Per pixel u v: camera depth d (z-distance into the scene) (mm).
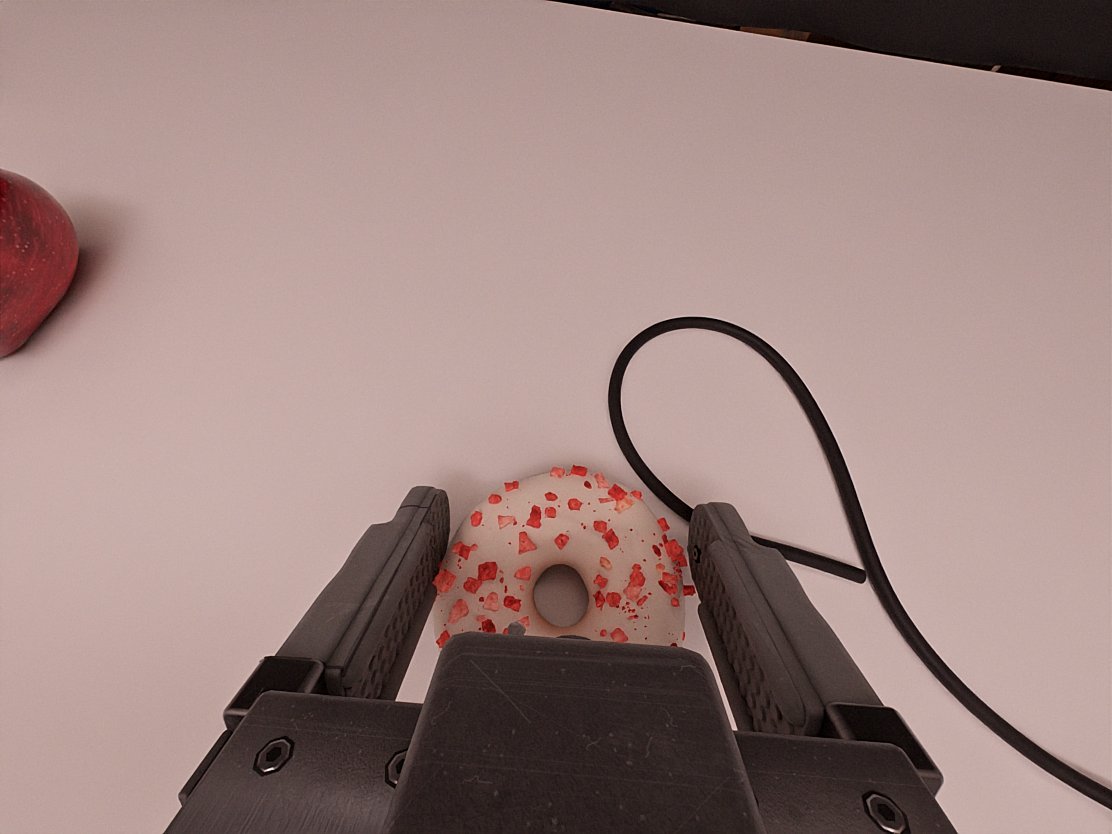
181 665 150
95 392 187
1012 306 194
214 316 200
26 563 163
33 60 270
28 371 192
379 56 265
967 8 232
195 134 243
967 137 231
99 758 141
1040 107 238
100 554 163
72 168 236
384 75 258
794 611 95
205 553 163
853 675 81
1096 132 231
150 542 165
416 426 179
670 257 207
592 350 190
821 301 197
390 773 56
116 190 229
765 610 96
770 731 87
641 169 227
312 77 259
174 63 266
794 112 240
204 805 53
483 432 178
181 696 146
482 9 279
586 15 275
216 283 207
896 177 222
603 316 196
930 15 238
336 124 244
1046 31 234
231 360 192
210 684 147
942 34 243
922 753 67
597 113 243
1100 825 130
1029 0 224
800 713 76
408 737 60
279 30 276
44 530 167
